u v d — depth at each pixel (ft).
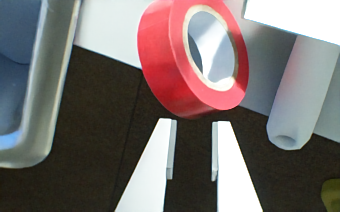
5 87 1.004
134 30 1.206
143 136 6.196
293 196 6.233
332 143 5.629
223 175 0.771
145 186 0.745
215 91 1.042
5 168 7.139
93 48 1.263
